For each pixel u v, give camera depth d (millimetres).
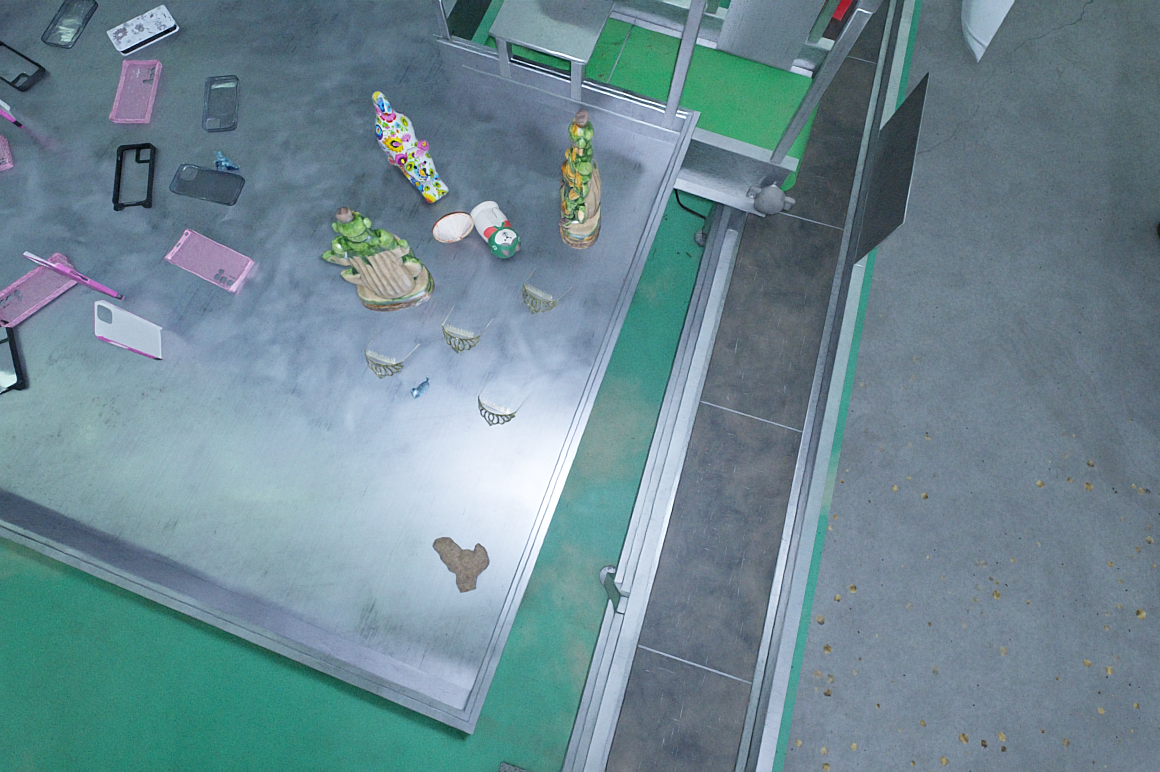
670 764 1078
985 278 1929
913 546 1689
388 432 977
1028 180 2035
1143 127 2102
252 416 982
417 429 979
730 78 1210
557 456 969
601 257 1071
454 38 1100
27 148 1121
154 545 923
